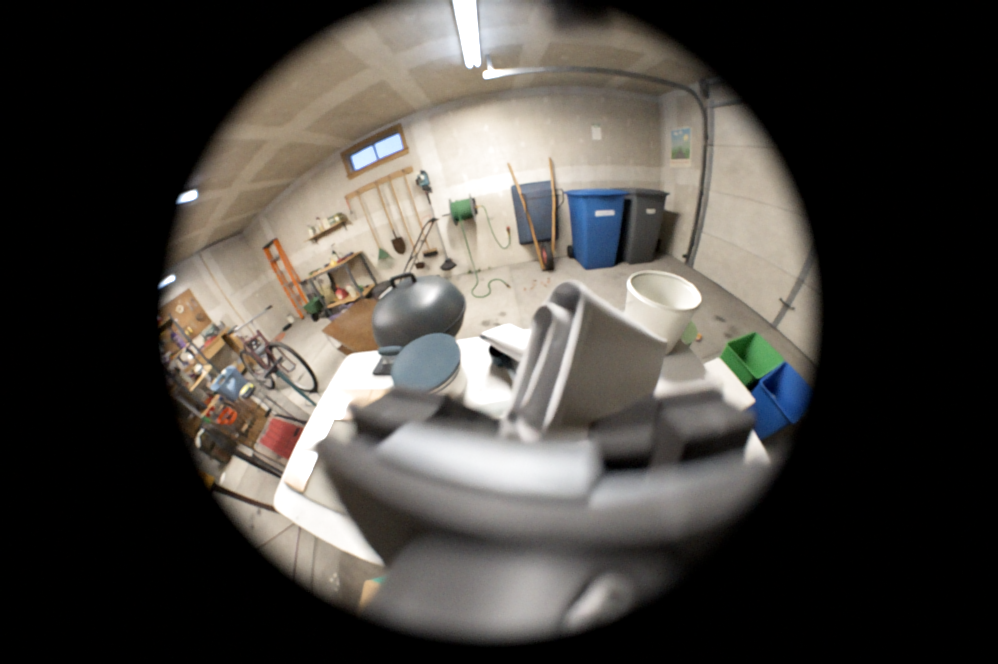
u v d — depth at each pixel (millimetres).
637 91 1314
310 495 252
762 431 408
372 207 2369
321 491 265
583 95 1499
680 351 401
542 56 910
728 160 896
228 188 907
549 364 109
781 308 745
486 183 2275
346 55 478
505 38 682
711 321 1198
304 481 272
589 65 981
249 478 696
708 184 1266
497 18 483
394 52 620
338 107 969
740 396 465
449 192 2333
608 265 2289
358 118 1302
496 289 2411
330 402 478
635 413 53
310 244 2590
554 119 1740
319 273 2408
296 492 258
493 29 583
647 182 2097
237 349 2082
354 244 2682
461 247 2813
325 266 2539
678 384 337
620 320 122
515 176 2115
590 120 1696
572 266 2536
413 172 2138
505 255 2898
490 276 2760
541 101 1606
